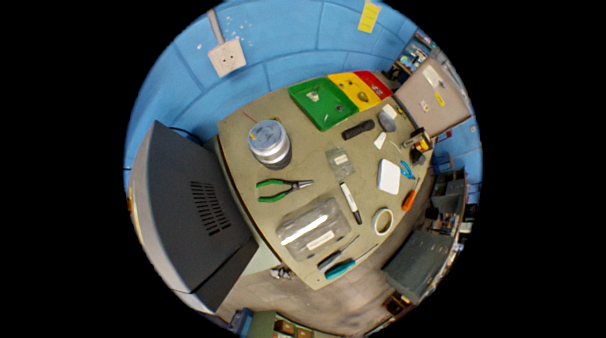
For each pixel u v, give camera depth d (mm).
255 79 261
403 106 394
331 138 315
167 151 96
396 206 281
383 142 330
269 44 169
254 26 98
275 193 271
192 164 167
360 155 310
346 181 289
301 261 231
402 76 1099
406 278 396
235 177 271
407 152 335
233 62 145
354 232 258
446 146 860
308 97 343
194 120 222
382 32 158
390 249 929
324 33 180
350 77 385
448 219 864
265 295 701
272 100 335
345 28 162
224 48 99
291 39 178
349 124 332
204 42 64
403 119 380
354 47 262
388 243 952
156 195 52
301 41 195
